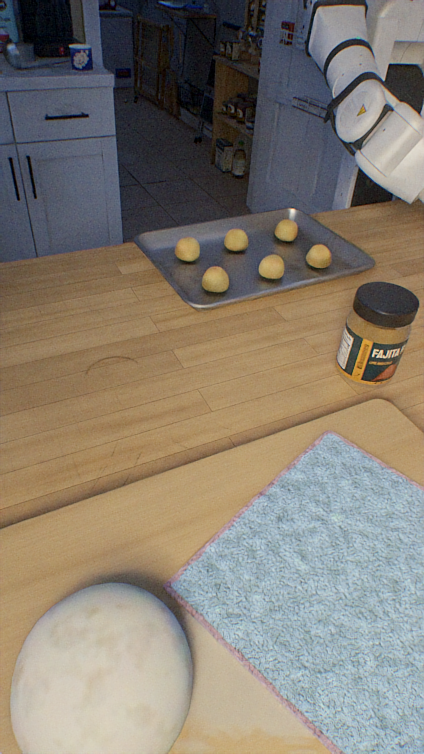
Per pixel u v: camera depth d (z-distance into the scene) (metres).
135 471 0.496
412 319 0.552
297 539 0.407
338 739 0.307
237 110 3.365
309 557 0.396
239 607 0.364
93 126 1.914
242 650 0.342
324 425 0.511
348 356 0.594
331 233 0.867
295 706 0.319
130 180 3.516
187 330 0.675
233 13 3.551
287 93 2.466
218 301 0.686
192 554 0.398
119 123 4.520
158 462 0.506
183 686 0.295
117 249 0.835
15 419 0.539
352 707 0.320
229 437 0.535
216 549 0.397
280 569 0.387
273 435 0.497
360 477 0.457
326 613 0.364
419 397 0.598
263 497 0.436
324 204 2.609
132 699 0.272
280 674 0.332
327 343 0.669
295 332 0.684
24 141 1.846
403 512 0.432
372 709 0.319
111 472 0.493
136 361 0.622
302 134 2.596
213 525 0.418
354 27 0.857
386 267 0.835
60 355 0.623
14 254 2.098
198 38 4.082
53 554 0.392
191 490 0.443
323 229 0.881
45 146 1.886
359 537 0.411
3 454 0.503
